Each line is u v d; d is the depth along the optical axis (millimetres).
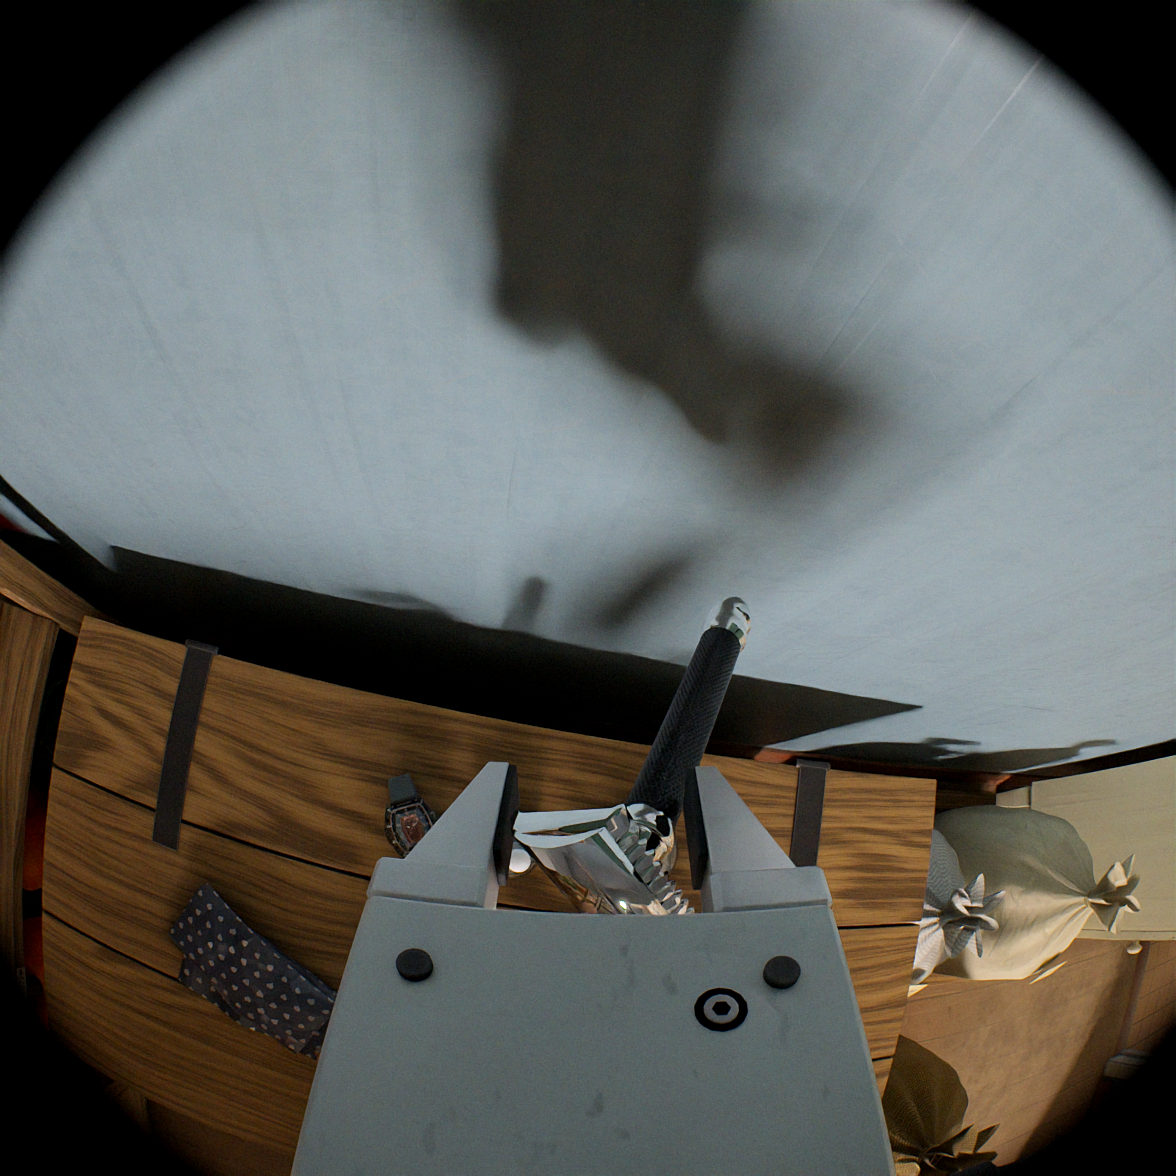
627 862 125
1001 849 847
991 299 165
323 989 449
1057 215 123
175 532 490
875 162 131
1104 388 181
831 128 124
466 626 633
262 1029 414
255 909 468
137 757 480
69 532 537
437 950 90
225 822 486
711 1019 80
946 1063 764
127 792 467
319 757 526
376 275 201
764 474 300
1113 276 133
